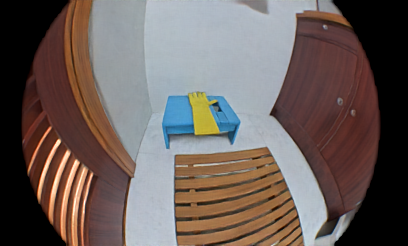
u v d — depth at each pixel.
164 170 0.342
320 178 0.246
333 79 0.166
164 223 0.198
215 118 0.384
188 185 0.310
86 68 0.093
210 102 0.461
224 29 0.345
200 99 0.476
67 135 0.072
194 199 0.274
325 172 0.211
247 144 0.473
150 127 0.505
